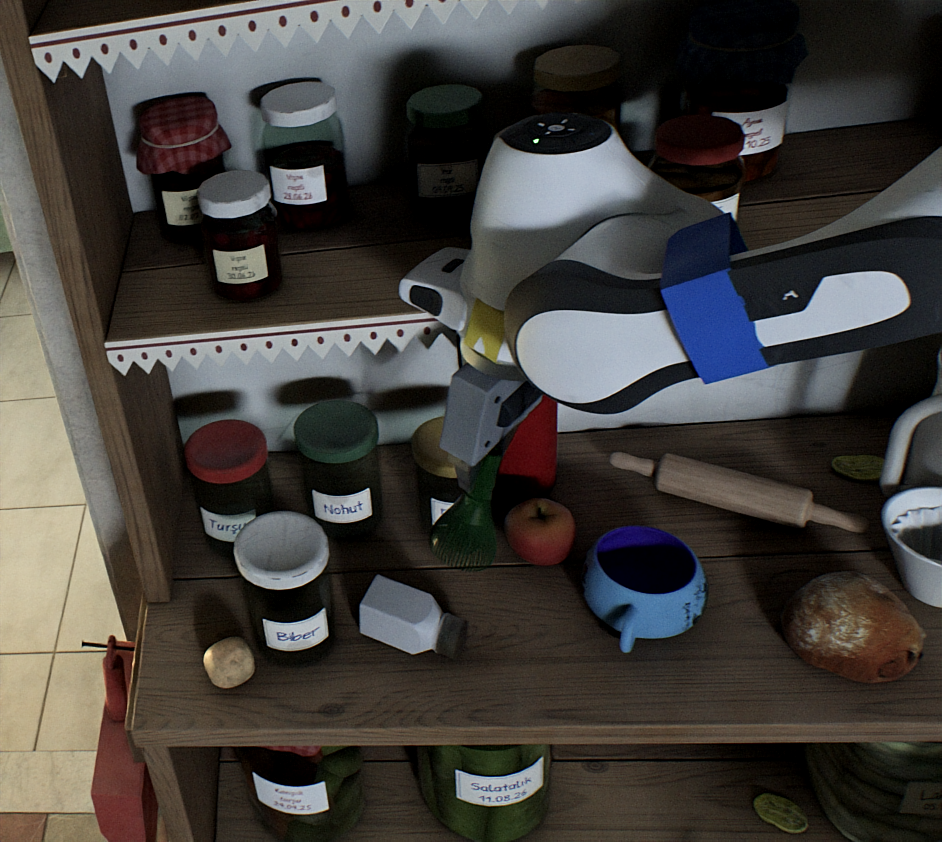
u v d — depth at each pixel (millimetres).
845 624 931
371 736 1005
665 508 1145
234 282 968
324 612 1041
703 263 596
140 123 1046
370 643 1079
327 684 1049
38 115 869
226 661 1052
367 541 1192
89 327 982
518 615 1070
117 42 820
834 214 911
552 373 660
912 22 969
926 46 979
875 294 531
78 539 2432
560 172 703
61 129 902
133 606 1538
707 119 878
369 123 1091
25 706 2079
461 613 1086
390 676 1042
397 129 1091
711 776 1239
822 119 1029
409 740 1001
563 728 963
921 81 997
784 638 990
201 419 1338
